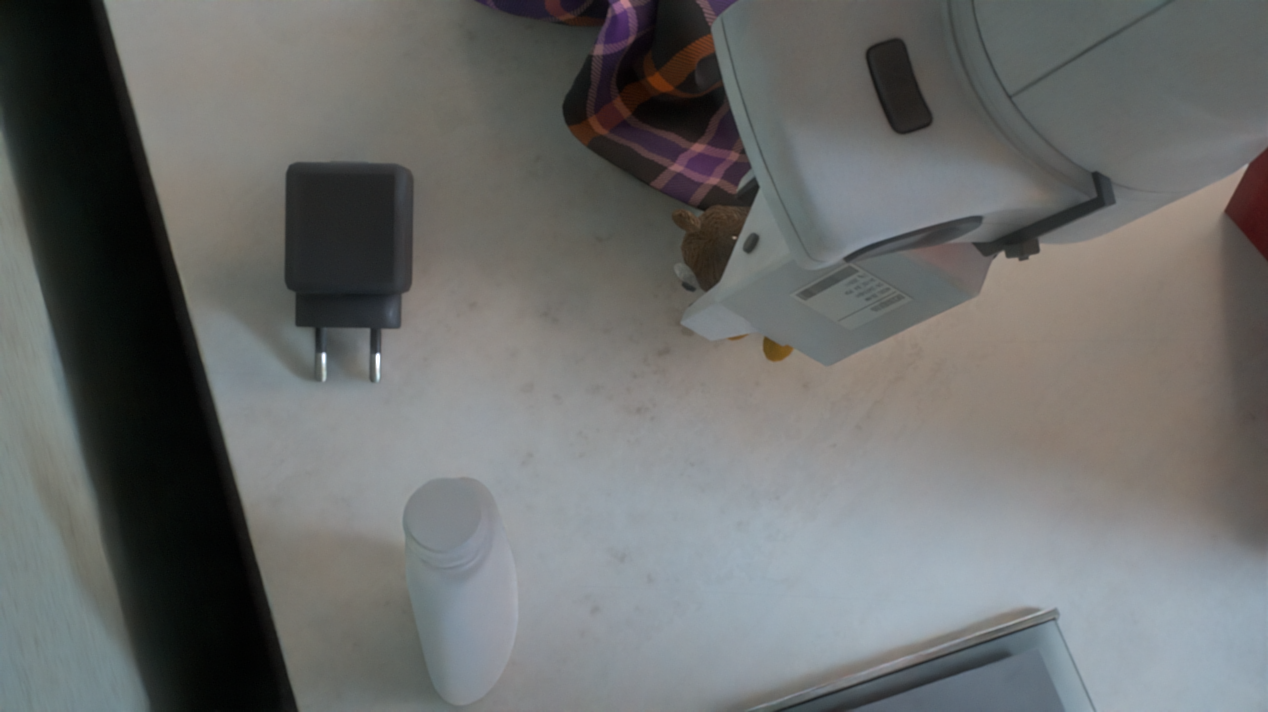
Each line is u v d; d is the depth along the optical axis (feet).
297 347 2.758
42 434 2.509
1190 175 1.765
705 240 2.405
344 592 2.655
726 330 2.385
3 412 2.299
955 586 2.652
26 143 3.145
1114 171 1.756
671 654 2.627
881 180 1.769
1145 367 2.742
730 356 2.751
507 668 2.623
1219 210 2.811
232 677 3.733
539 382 2.741
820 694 2.589
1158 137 1.716
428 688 2.616
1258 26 1.540
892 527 2.677
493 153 2.844
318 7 2.915
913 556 2.665
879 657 2.624
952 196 1.776
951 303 2.014
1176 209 2.812
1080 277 2.782
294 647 2.633
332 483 2.700
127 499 3.074
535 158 2.841
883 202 1.768
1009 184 1.783
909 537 2.673
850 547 2.669
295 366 2.750
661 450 2.711
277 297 2.781
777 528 2.677
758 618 2.641
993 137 1.784
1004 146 1.784
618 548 2.670
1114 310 2.767
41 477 2.414
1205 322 2.761
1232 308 2.767
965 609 2.643
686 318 2.412
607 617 2.643
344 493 2.695
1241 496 2.687
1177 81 1.623
